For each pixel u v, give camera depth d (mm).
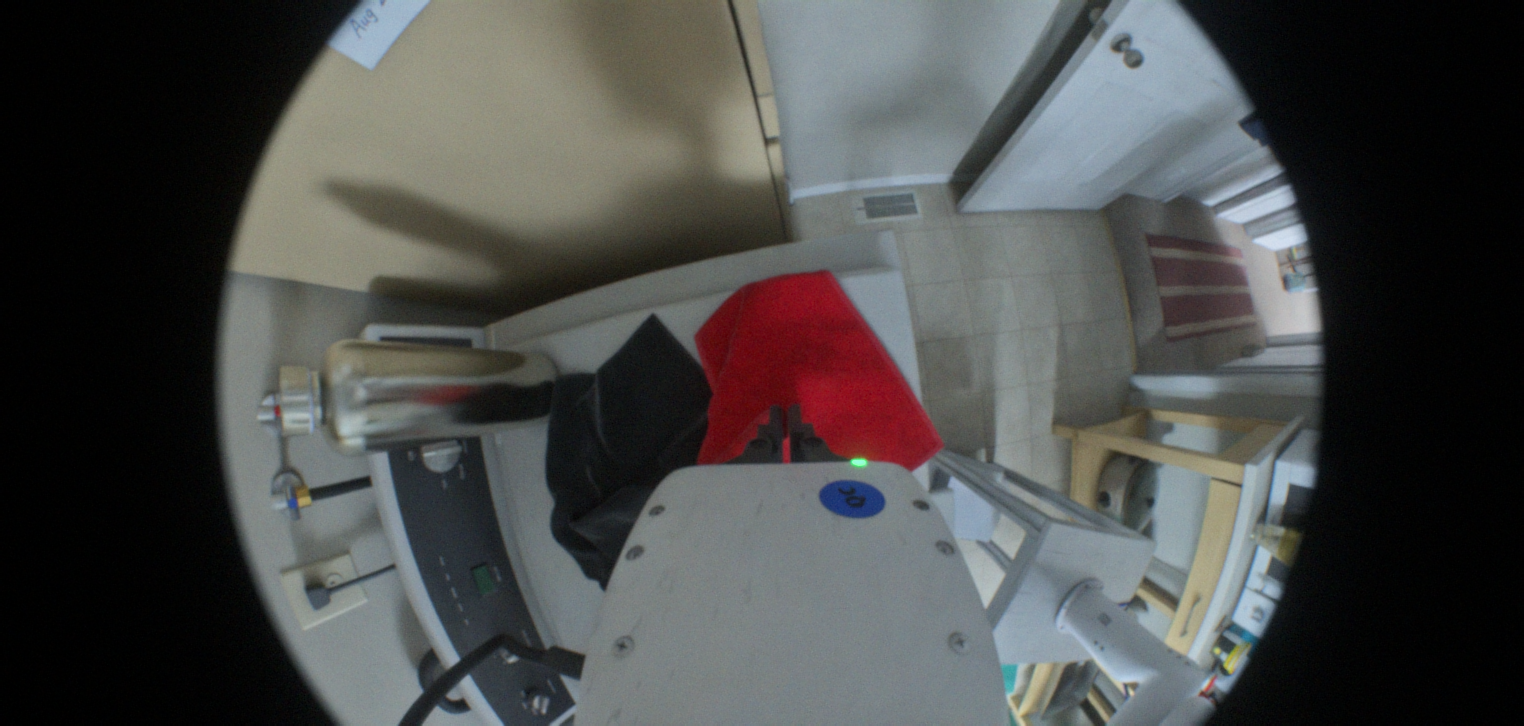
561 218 283
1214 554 252
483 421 214
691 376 285
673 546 75
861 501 89
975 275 1104
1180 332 895
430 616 208
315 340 167
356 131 67
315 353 167
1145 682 133
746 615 54
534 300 492
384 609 189
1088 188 804
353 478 209
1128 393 981
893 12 402
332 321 194
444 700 187
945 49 483
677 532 80
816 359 263
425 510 250
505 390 233
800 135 839
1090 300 1015
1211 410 517
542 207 254
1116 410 995
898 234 1148
